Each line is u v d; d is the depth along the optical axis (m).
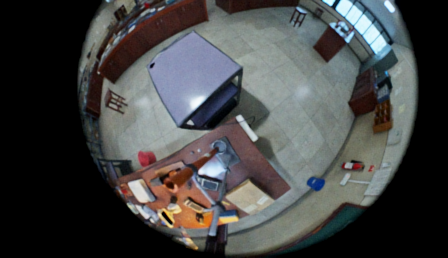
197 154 0.563
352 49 3.182
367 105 1.363
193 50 0.718
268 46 2.285
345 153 1.205
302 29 2.922
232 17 2.706
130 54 1.456
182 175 0.115
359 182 0.379
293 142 1.481
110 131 0.818
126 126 1.098
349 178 0.628
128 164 0.650
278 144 1.454
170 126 1.357
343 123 1.688
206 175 0.507
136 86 1.505
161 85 0.572
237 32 2.392
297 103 1.776
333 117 1.729
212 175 0.514
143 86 1.540
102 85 1.138
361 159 0.713
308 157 1.374
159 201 0.264
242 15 2.810
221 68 0.674
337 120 1.707
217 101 0.967
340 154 1.303
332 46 1.996
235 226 0.650
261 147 1.417
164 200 0.295
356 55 3.110
